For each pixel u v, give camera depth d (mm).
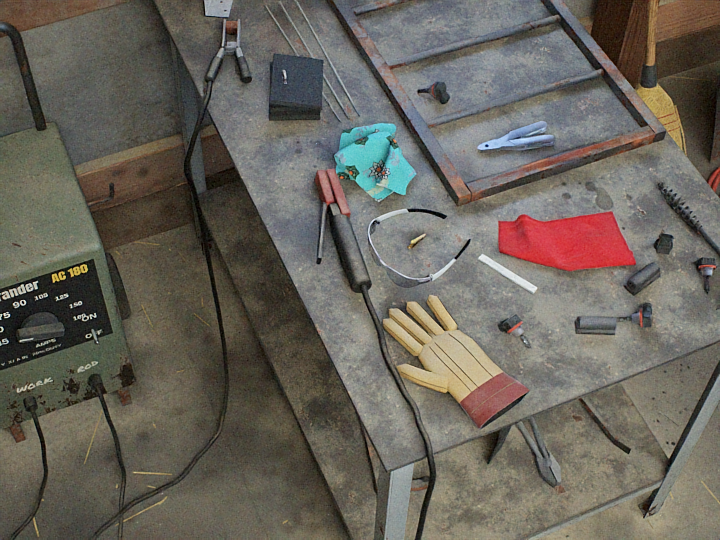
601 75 2187
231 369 2804
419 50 2237
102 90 2635
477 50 2240
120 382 2620
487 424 1753
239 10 2298
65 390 2557
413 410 1753
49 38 2458
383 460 1720
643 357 1832
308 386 2548
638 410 2752
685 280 1923
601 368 1820
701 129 3300
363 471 2429
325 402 2525
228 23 2247
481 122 2127
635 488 2412
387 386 1795
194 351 2833
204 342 2848
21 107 2573
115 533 2549
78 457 2657
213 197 2859
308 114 2111
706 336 1857
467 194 1992
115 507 2586
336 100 2154
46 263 2217
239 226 2807
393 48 2239
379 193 2020
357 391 1789
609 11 2989
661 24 3217
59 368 2486
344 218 1947
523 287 1908
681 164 2076
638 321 1852
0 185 2324
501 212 2002
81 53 2526
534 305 1889
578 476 2427
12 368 2418
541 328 1862
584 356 1832
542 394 1790
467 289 1905
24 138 2400
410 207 2005
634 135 2081
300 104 2085
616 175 2057
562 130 2119
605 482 2420
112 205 2889
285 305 2673
